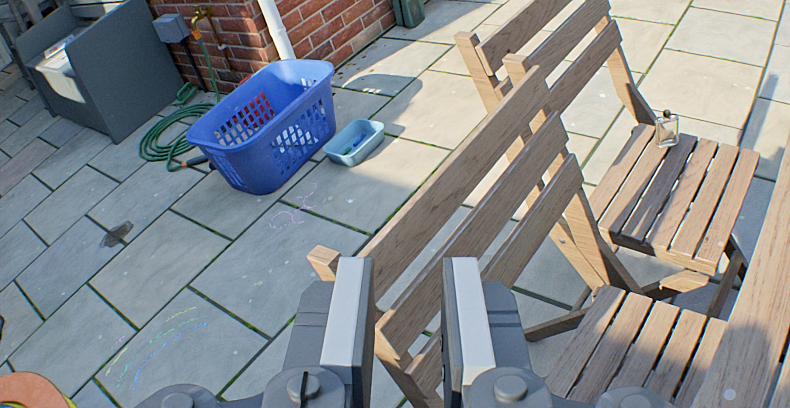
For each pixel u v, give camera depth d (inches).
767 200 62.92
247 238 83.13
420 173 84.00
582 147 79.19
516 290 64.49
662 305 36.88
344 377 3.81
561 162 36.69
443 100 96.85
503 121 31.74
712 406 20.37
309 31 108.05
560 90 43.19
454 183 29.33
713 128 74.96
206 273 79.76
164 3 112.76
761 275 24.04
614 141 78.50
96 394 67.26
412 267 71.01
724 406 20.18
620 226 43.12
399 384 29.54
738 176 43.27
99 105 112.66
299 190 88.40
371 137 89.41
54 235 98.71
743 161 44.30
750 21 93.47
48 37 136.89
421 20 121.88
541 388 3.48
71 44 104.31
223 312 73.25
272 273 76.41
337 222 80.89
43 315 82.12
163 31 112.81
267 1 95.81
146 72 119.10
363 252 26.02
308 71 96.63
